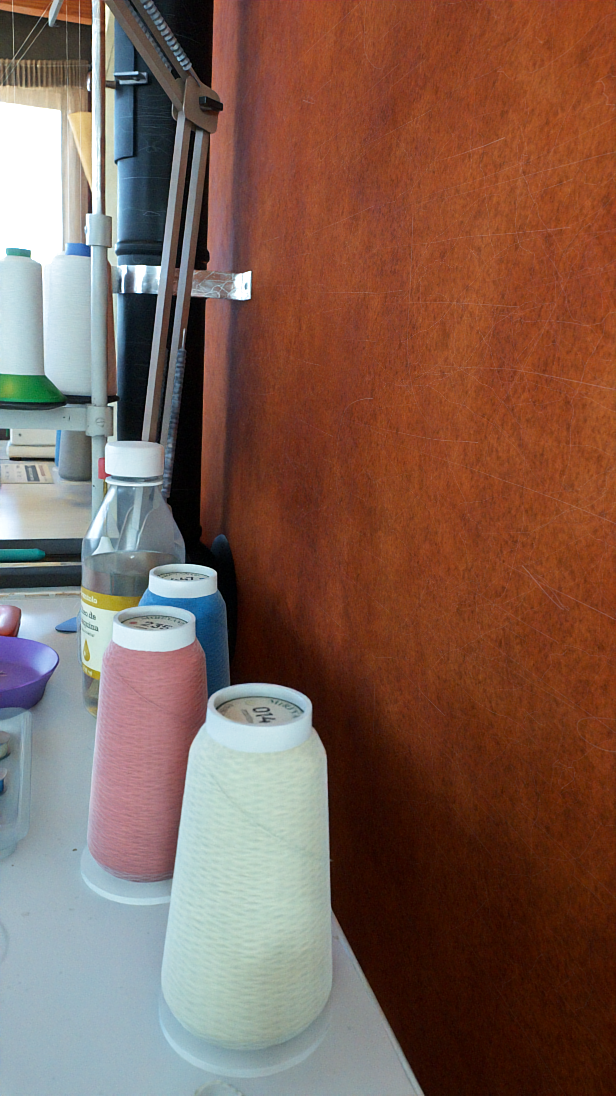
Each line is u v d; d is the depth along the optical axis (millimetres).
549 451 429
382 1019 289
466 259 511
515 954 469
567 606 416
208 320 1330
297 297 856
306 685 847
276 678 961
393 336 620
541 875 443
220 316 1237
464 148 511
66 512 1108
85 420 887
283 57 892
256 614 1050
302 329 841
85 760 456
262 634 1021
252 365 1049
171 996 271
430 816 572
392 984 642
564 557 418
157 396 672
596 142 389
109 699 334
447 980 551
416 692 591
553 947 433
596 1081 400
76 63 4242
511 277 462
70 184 4378
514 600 464
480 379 497
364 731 691
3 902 337
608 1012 391
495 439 481
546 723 436
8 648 561
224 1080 261
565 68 411
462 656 524
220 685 416
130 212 1049
